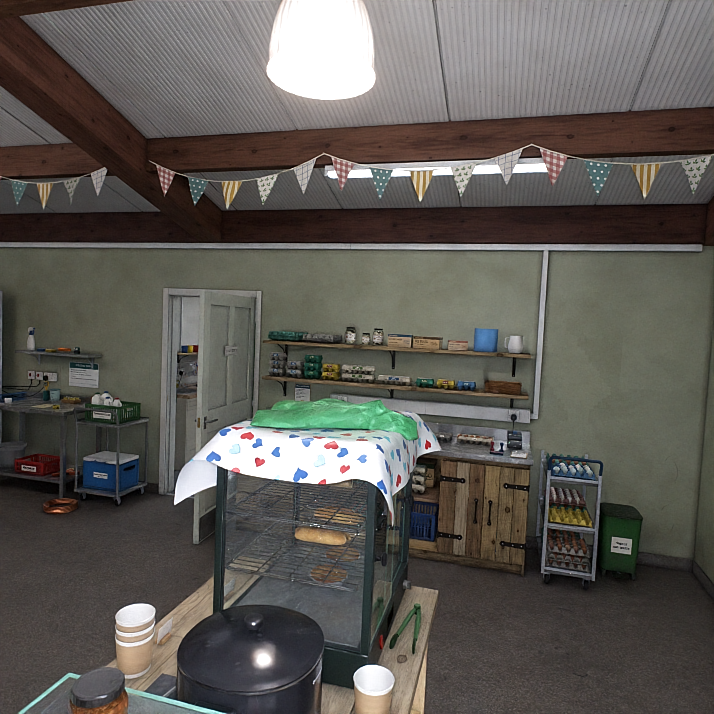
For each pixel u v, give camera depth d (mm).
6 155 4340
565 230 4282
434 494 4302
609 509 4094
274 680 981
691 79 2830
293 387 5039
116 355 5551
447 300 4623
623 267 4244
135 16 2827
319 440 1346
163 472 5440
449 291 4615
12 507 4924
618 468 4316
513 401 4512
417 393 4727
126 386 5534
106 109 3580
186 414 6285
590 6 2464
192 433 6446
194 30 2878
